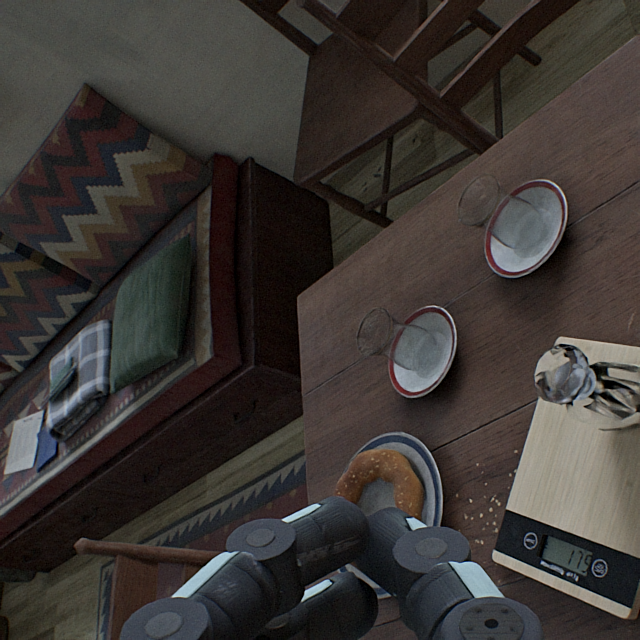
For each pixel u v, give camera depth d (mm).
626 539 707
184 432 2500
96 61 2131
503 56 1267
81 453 2575
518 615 219
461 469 897
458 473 899
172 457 2643
